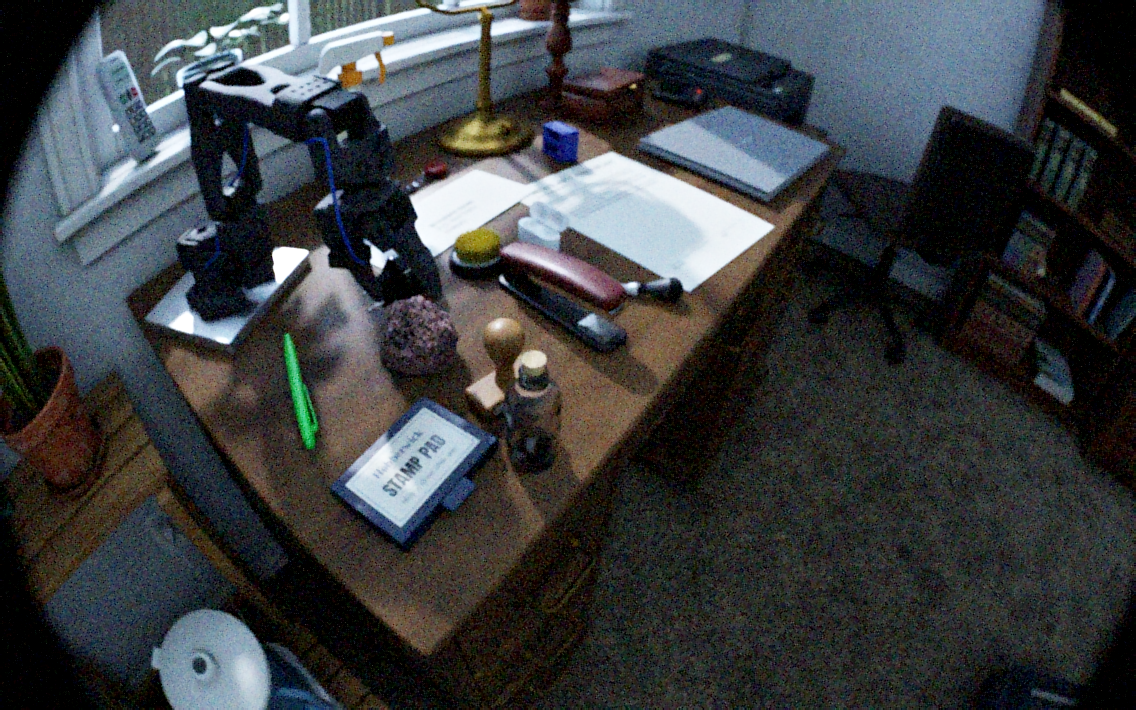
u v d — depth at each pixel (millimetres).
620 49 1259
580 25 1014
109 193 420
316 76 336
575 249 621
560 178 744
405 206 398
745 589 1114
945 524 1233
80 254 431
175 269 558
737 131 903
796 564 1163
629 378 486
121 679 642
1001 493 1302
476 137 786
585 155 810
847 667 965
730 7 1655
